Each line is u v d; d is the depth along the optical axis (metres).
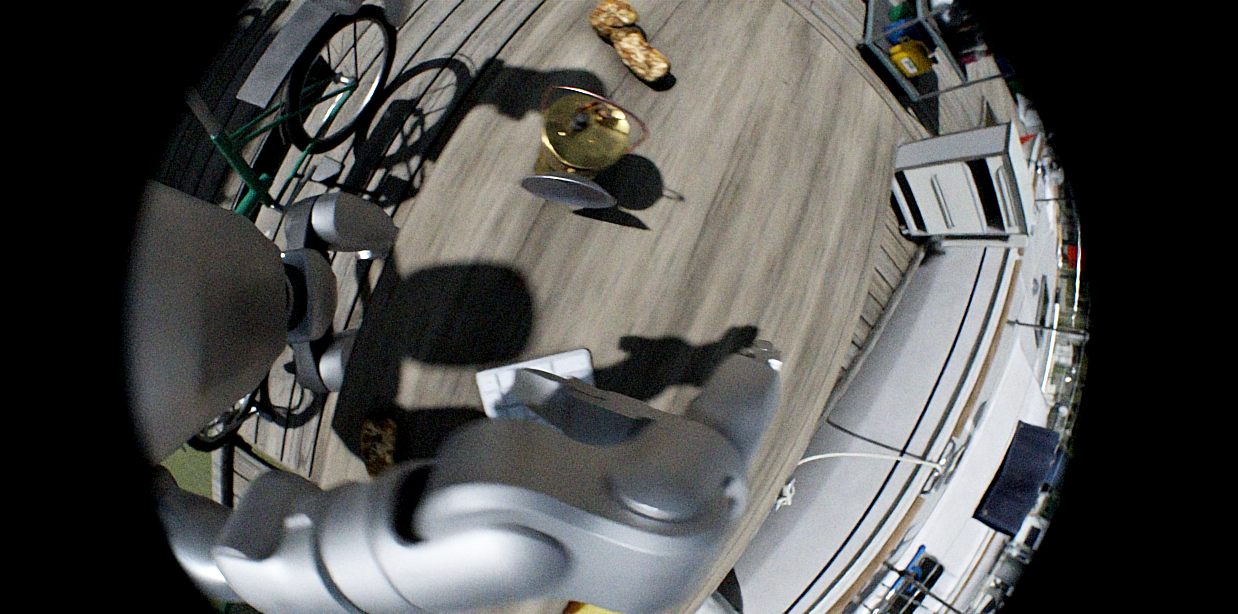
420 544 0.086
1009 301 1.258
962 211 1.193
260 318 0.259
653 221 0.405
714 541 0.096
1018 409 1.243
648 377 0.426
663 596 0.097
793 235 0.458
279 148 0.691
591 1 0.346
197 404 0.155
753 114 0.422
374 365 0.345
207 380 0.167
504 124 0.349
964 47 0.979
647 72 0.352
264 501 0.106
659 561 0.090
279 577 0.078
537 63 0.346
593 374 0.409
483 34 1.038
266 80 0.438
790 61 0.429
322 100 0.652
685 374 0.438
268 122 0.850
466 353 0.371
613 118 0.261
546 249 0.379
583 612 0.418
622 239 0.398
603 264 0.396
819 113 0.452
